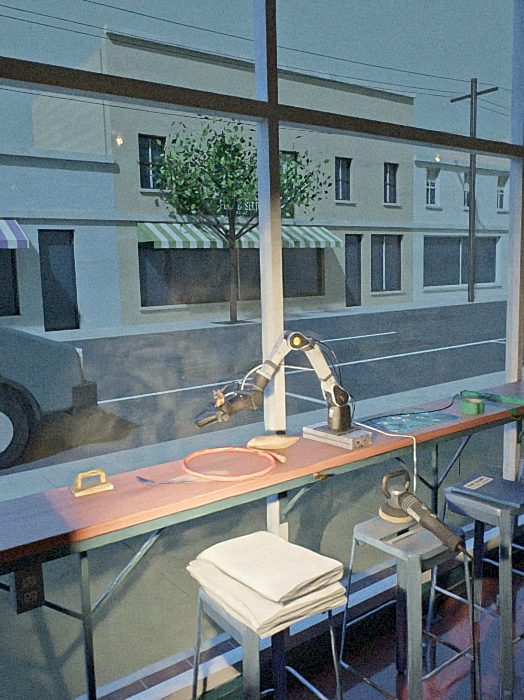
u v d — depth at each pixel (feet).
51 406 18.696
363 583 10.107
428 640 8.813
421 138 9.133
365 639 9.254
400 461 8.994
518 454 11.467
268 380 7.122
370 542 7.187
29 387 18.257
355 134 8.501
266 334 7.900
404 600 8.314
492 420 8.718
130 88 6.390
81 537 5.201
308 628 8.584
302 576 5.615
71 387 19.017
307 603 5.539
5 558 4.840
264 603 5.477
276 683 7.107
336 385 7.368
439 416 8.642
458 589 10.594
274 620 5.342
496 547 11.252
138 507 5.619
